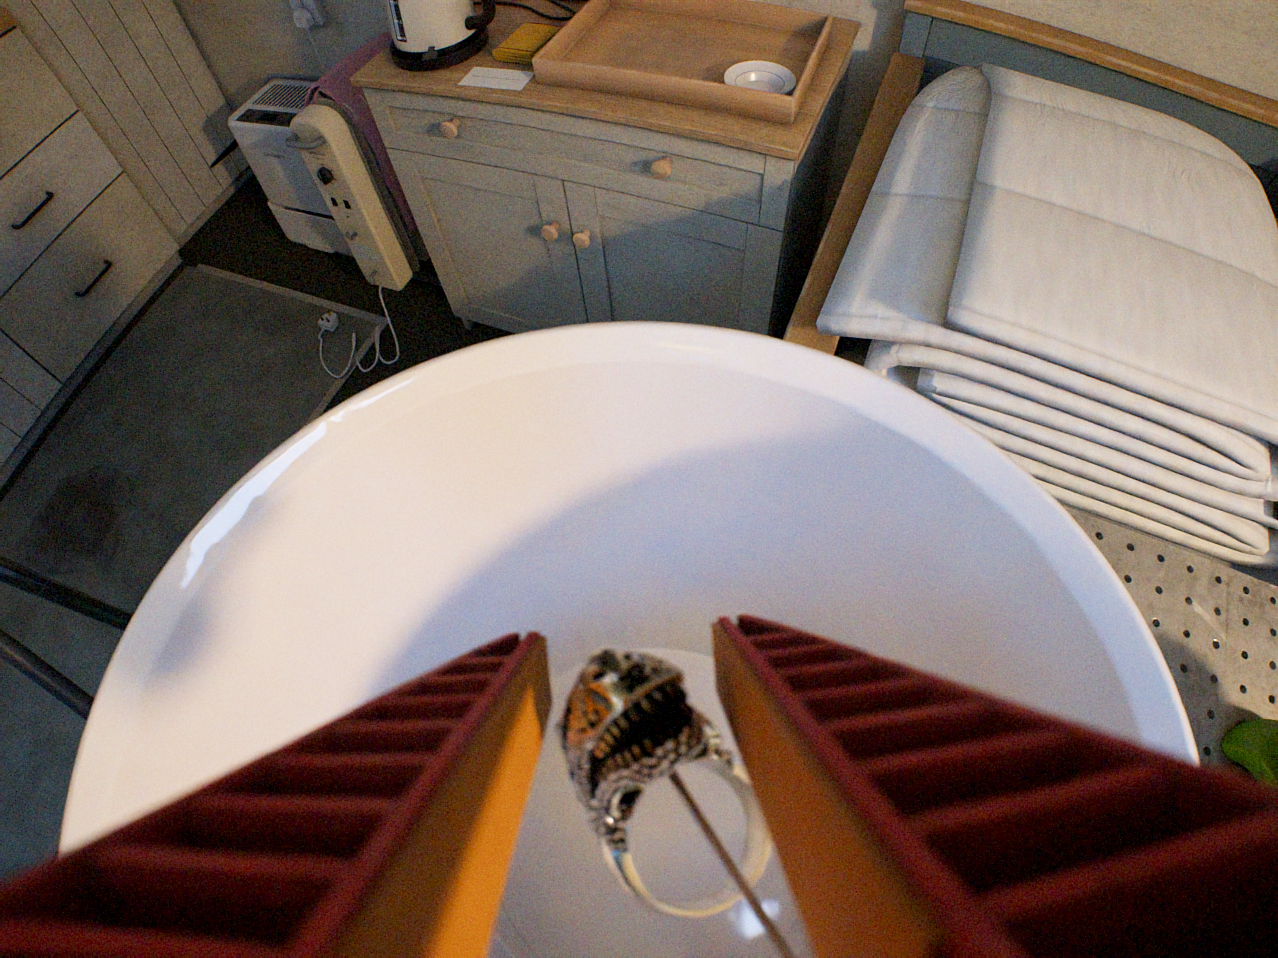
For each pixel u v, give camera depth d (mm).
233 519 171
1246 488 596
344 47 1581
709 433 215
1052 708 167
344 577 215
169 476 1570
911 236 728
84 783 136
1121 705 140
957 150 793
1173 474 645
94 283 1619
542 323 1545
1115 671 142
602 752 76
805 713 52
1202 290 609
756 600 308
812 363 182
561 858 352
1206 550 701
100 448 1630
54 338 1586
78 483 1580
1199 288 610
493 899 50
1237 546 668
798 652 73
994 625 185
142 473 1580
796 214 1092
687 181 1030
